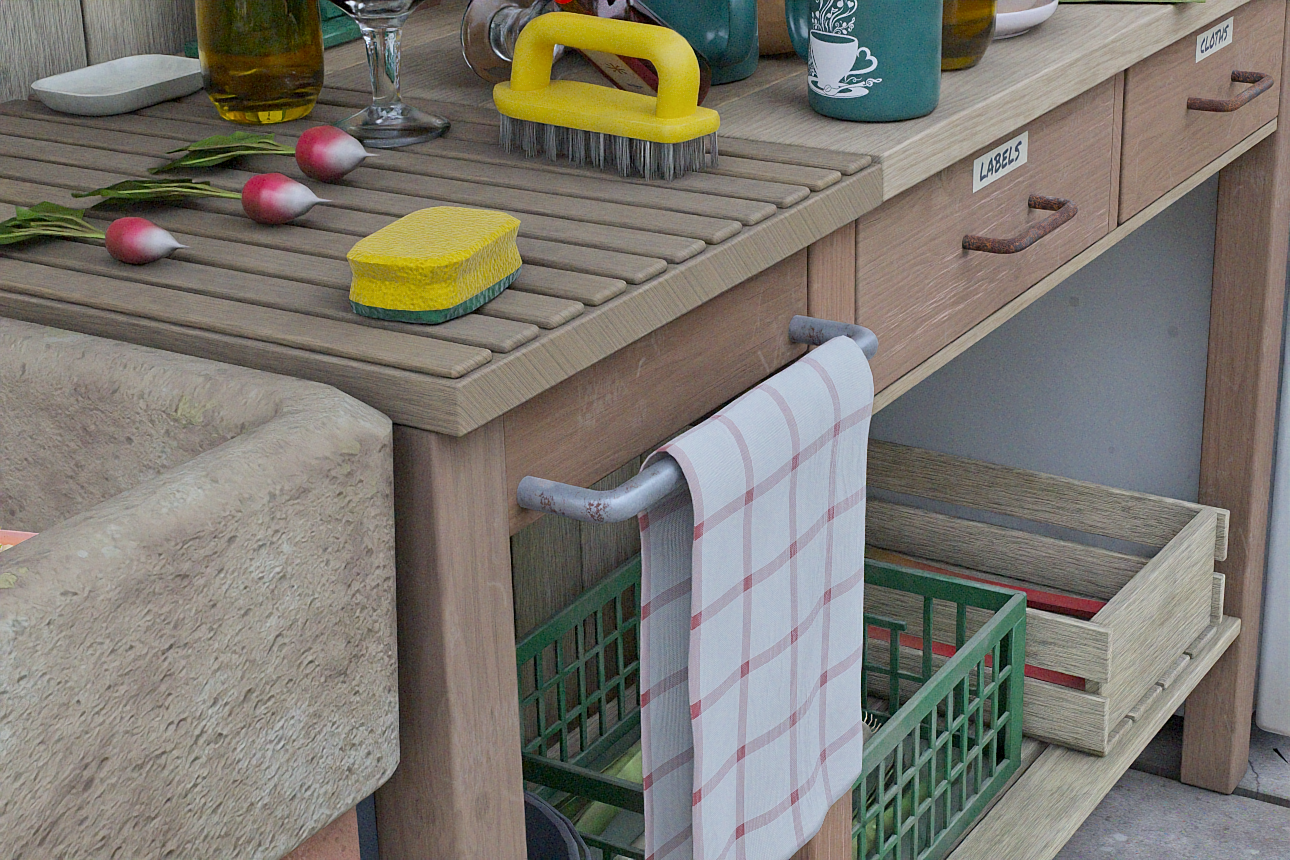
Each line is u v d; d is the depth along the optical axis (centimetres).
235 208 128.7
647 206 127.6
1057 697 202.9
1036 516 232.1
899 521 241.4
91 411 108.6
